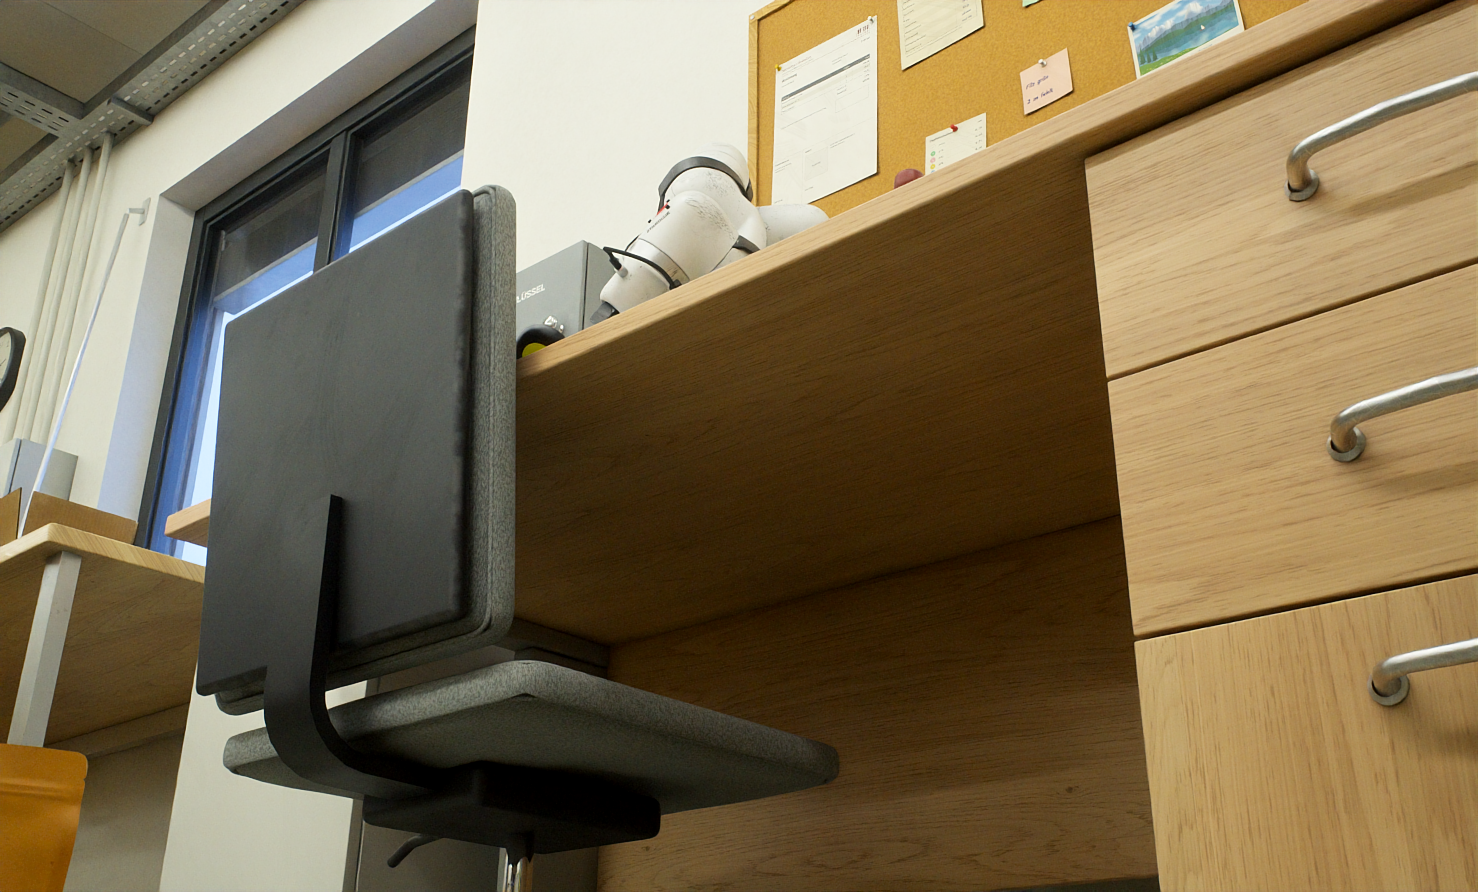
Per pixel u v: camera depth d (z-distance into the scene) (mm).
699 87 2660
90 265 4372
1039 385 1344
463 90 3643
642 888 1920
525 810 1357
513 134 3033
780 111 2467
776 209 1815
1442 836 735
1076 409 1389
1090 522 1647
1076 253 1139
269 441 1464
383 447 1330
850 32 2412
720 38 2665
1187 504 884
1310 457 843
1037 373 1323
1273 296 890
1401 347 828
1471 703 746
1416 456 803
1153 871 1473
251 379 1516
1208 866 808
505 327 1317
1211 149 953
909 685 1740
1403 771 757
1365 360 839
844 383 1345
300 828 1895
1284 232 899
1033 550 1685
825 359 1303
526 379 1345
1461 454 788
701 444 1471
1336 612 805
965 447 1470
